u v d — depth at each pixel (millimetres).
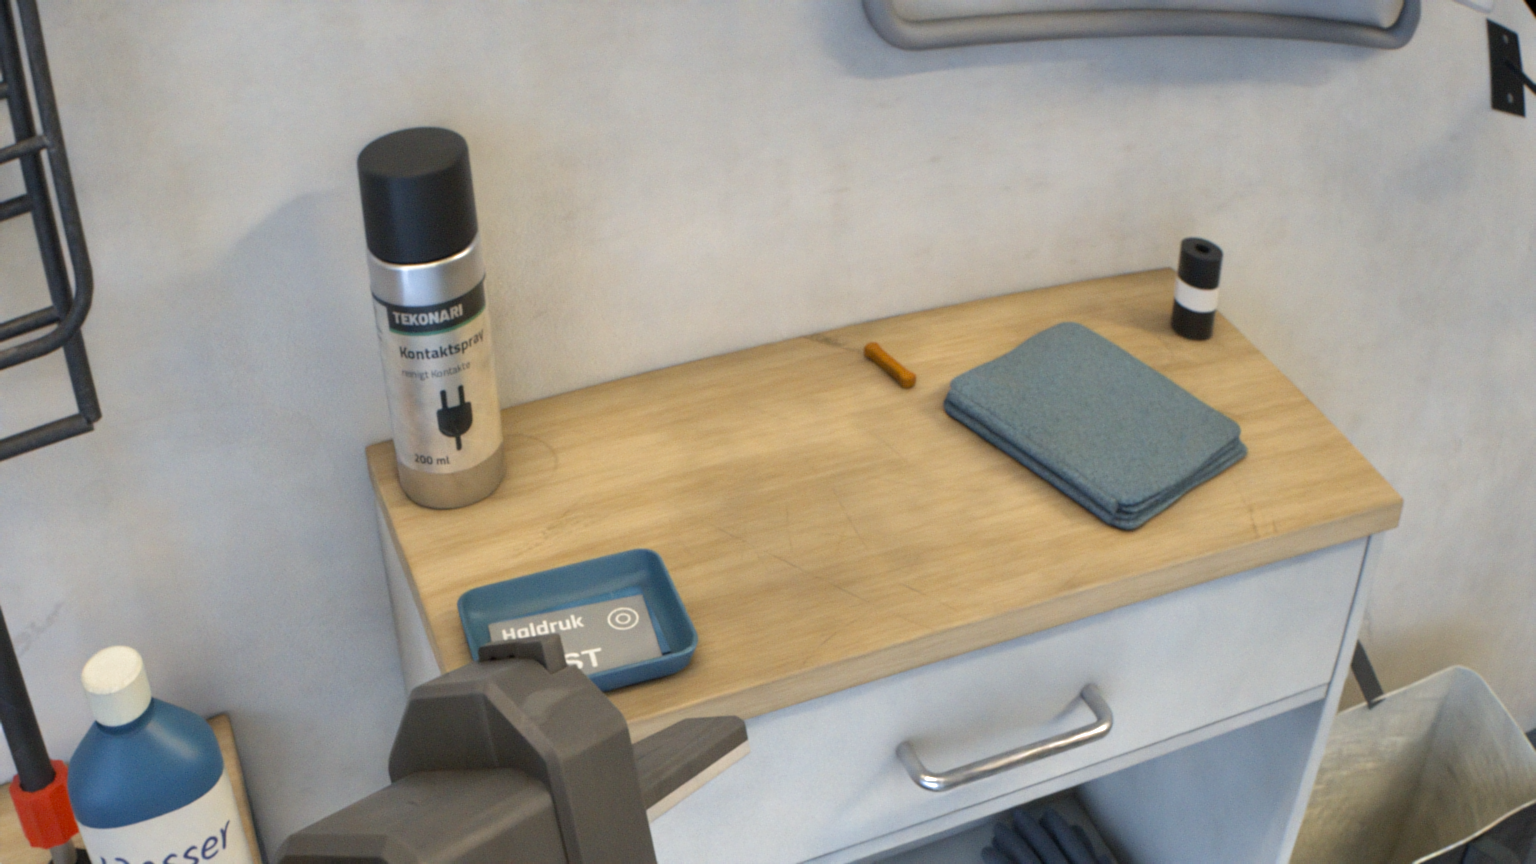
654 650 814
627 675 794
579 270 932
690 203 923
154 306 860
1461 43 958
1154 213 1021
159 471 933
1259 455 900
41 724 1025
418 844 297
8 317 832
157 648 1017
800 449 926
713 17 842
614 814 327
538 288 932
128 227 823
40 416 881
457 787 320
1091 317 1008
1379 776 1448
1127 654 891
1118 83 939
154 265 843
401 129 836
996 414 909
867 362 983
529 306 939
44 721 1025
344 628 1056
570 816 318
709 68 864
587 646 820
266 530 986
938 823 942
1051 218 1002
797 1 848
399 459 910
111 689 763
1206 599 881
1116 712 923
